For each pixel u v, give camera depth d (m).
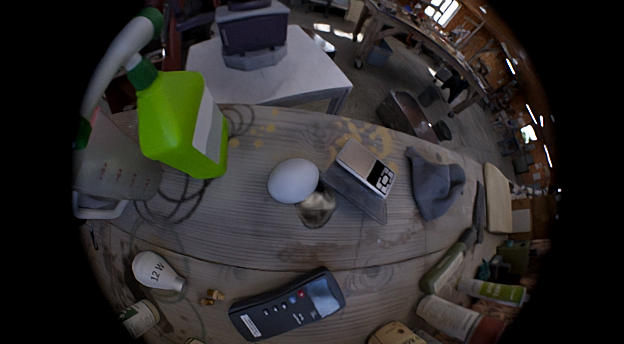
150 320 0.076
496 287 0.125
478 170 0.395
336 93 0.431
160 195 0.173
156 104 0.072
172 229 0.166
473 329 0.070
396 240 0.241
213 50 0.359
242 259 0.183
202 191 0.196
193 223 0.179
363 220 0.238
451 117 2.212
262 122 0.249
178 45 0.816
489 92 3.909
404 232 0.249
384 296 0.206
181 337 0.102
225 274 0.170
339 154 0.243
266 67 0.371
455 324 0.104
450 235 0.274
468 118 2.593
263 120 0.250
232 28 0.225
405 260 0.235
